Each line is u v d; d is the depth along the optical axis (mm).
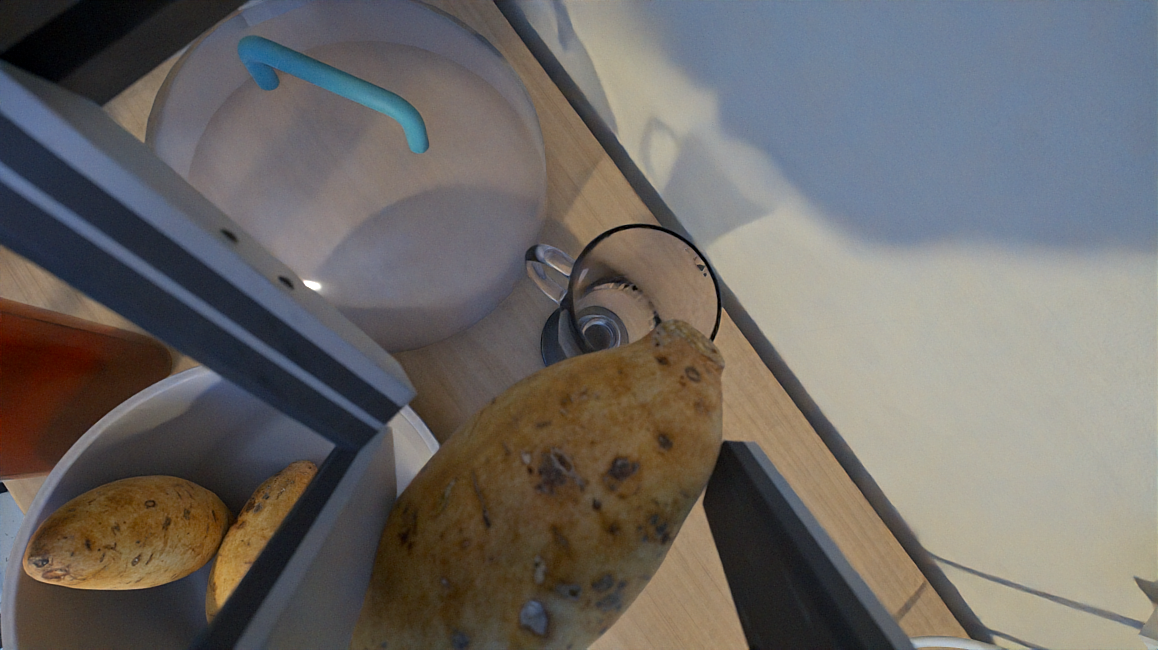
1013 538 316
